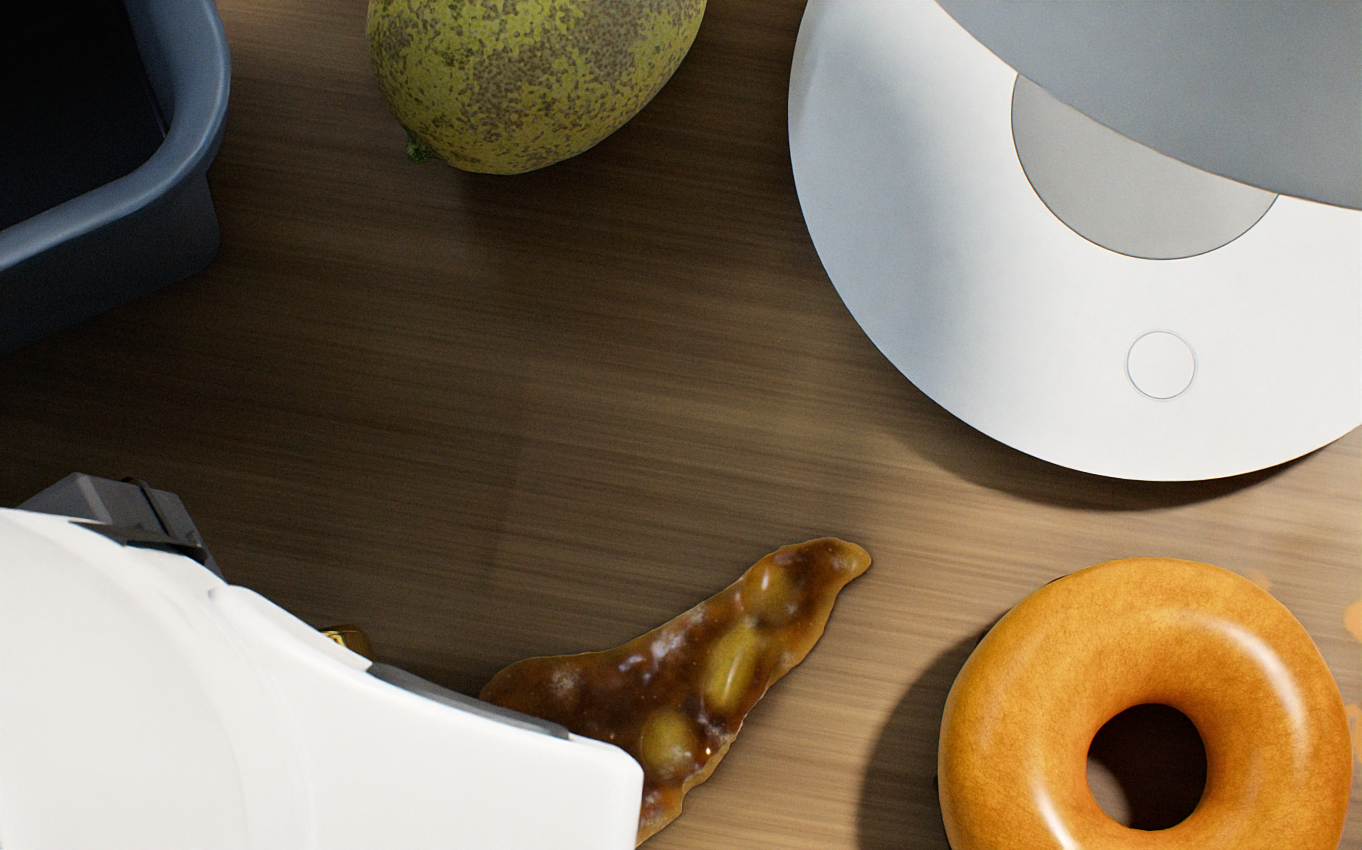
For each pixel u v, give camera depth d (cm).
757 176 71.5
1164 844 64.4
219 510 69.8
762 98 71.9
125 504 45.9
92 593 30.1
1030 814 64.0
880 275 69.1
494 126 66.2
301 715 37.3
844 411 70.2
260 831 34.9
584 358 70.5
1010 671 64.8
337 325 70.8
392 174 71.6
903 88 70.1
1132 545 69.4
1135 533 69.5
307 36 72.4
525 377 70.5
